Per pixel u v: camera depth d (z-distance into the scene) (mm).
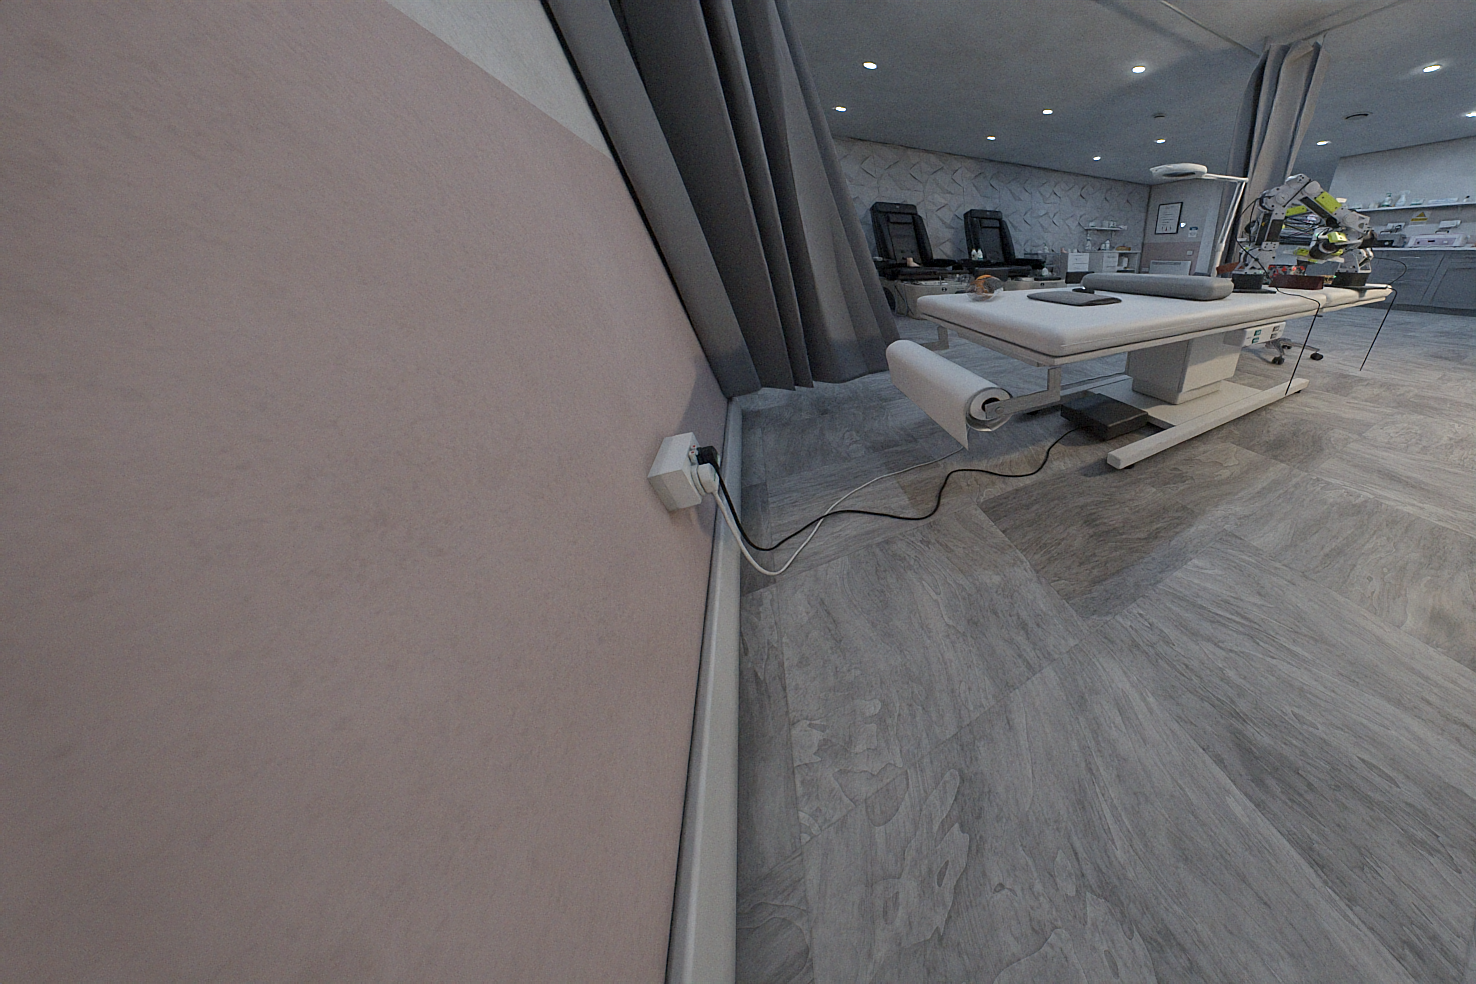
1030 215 5542
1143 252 7136
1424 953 335
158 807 115
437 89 357
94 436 126
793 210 1176
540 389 357
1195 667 567
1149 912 356
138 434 134
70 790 104
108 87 154
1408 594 691
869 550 788
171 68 176
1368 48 2219
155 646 124
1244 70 2490
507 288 359
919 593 689
